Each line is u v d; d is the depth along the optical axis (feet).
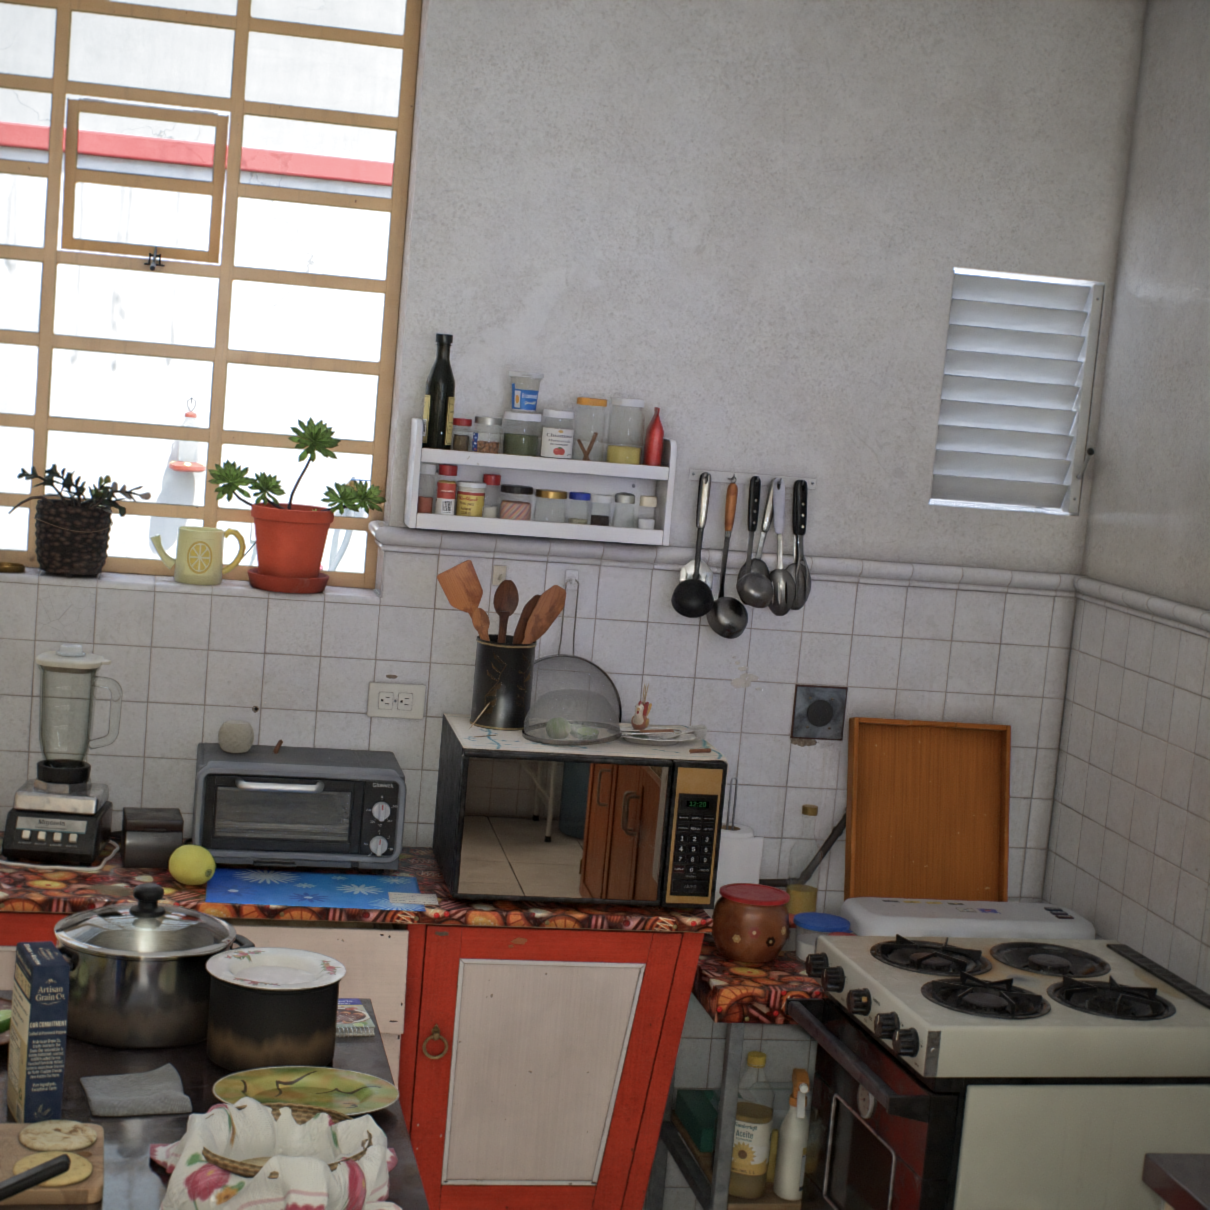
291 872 12.943
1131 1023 11.162
